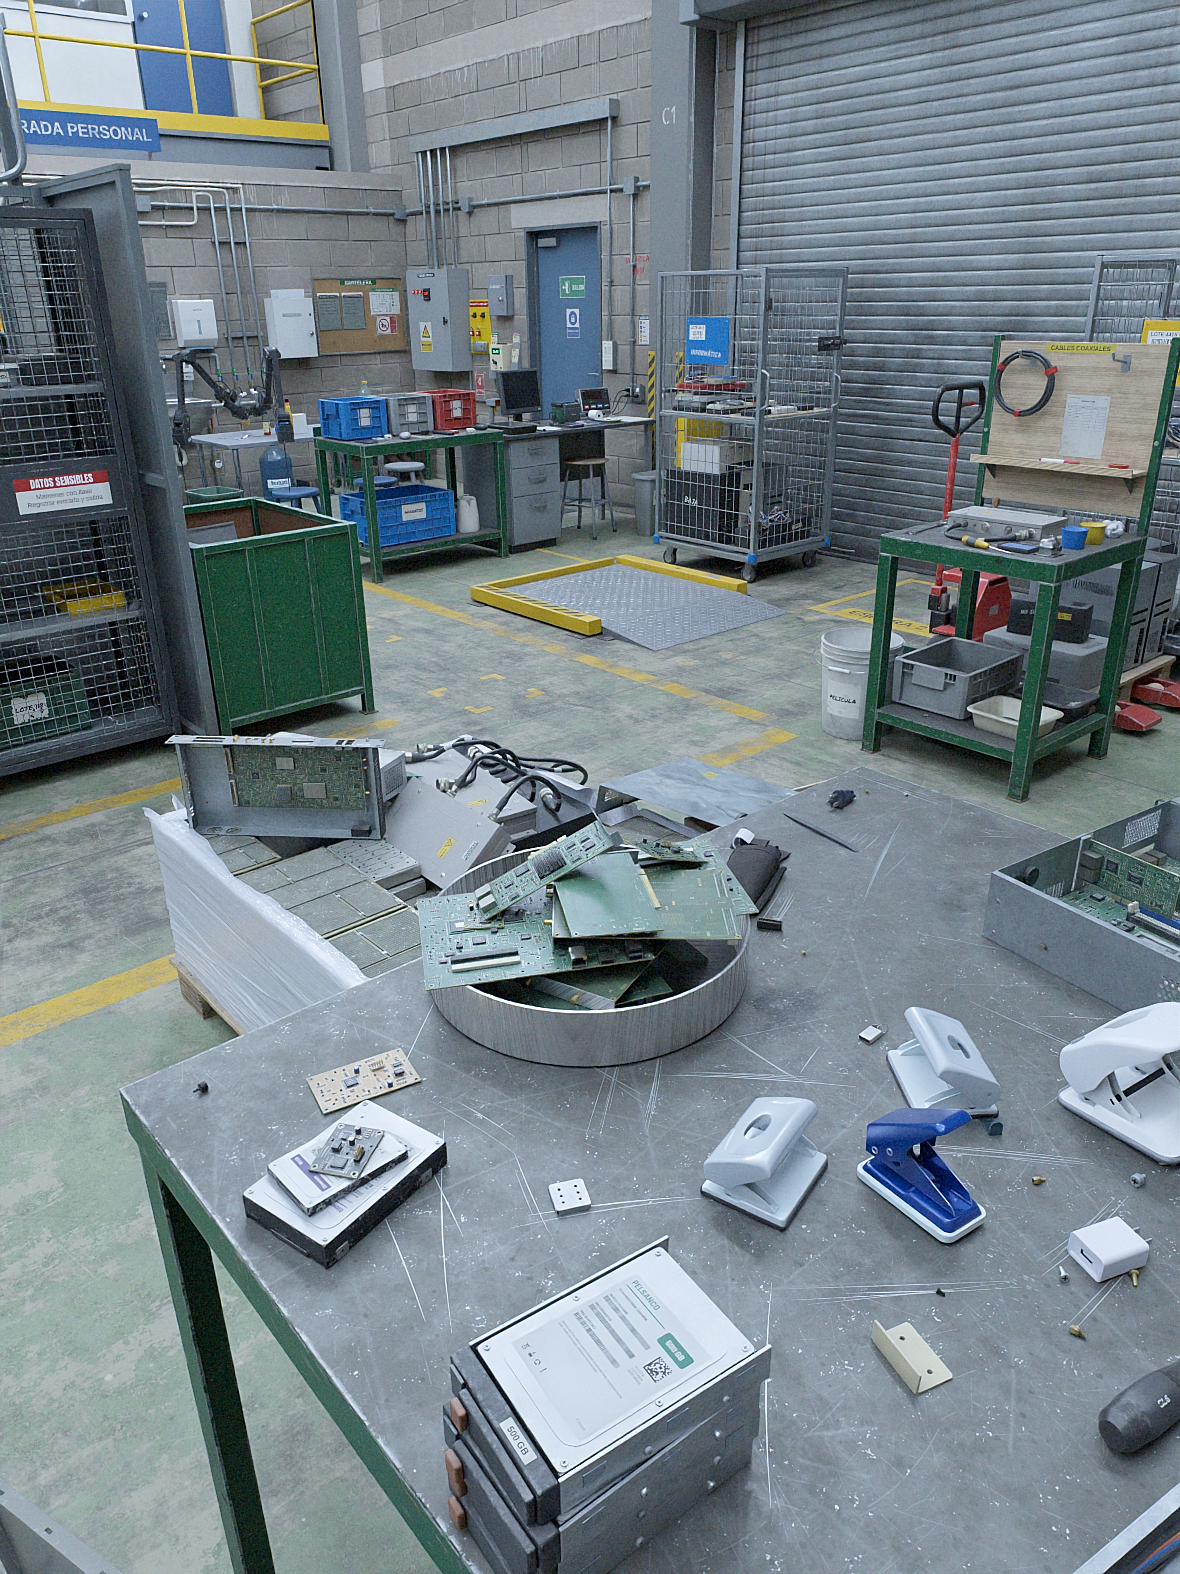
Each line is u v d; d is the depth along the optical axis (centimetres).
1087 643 429.5
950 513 388.0
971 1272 88.8
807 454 711.1
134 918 311.0
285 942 209.1
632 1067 112.9
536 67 807.1
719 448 644.7
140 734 411.9
